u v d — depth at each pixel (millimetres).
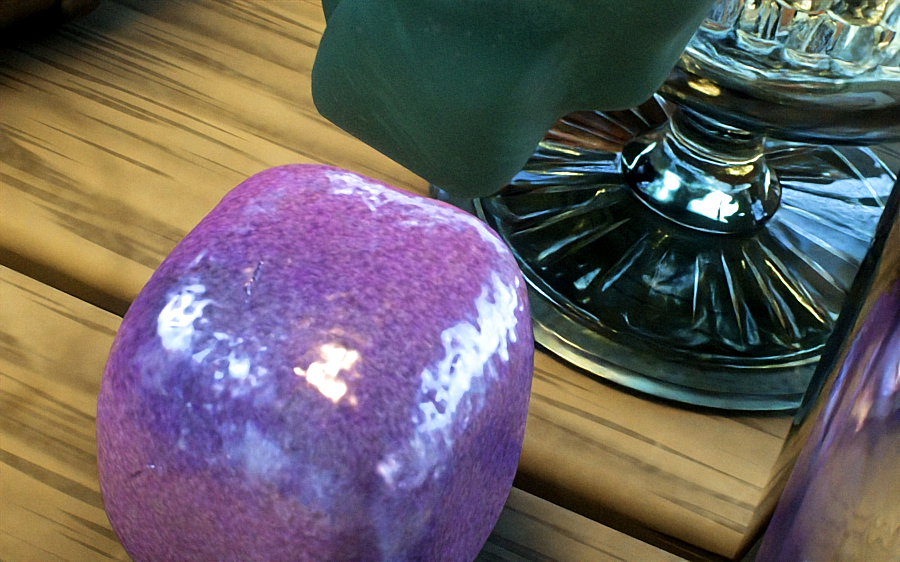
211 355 208
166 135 289
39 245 269
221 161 287
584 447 261
